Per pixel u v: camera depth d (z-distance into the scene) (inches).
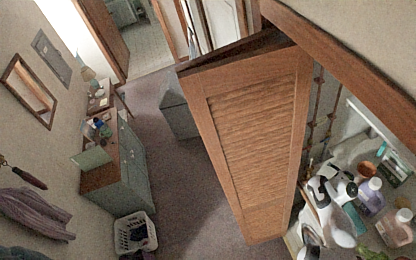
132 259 85.92
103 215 85.96
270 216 62.49
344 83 16.32
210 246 86.50
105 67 151.13
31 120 64.95
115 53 156.67
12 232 45.47
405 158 37.23
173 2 134.50
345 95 47.76
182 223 94.42
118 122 95.96
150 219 98.22
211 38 66.10
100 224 81.33
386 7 11.05
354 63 14.44
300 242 80.47
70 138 83.62
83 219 72.64
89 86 115.85
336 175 43.13
